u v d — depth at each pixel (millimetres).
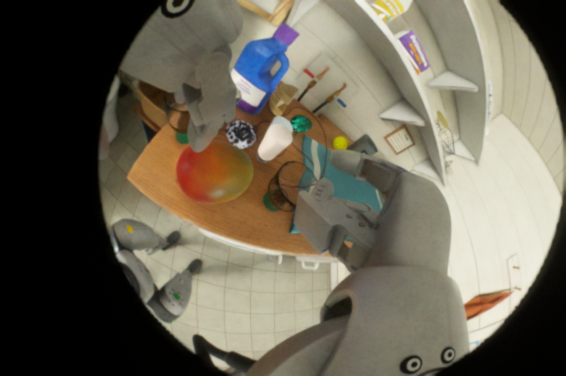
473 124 533
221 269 558
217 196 151
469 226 584
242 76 259
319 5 313
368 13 193
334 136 720
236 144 267
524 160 317
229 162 168
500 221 391
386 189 112
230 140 259
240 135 269
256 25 345
